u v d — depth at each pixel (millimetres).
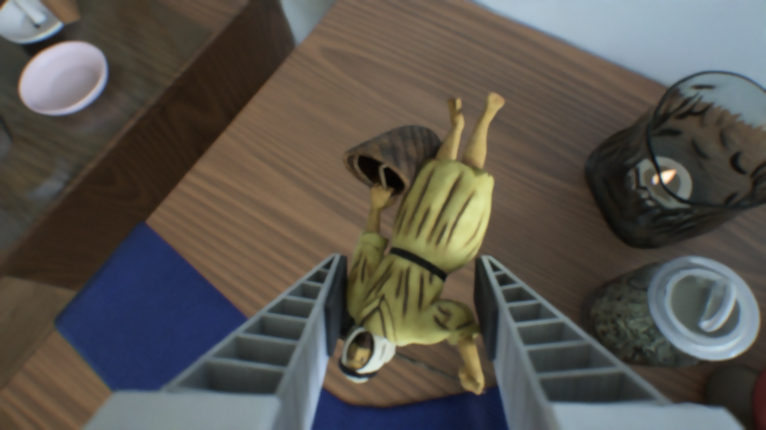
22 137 480
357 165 147
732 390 265
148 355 304
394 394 290
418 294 129
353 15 407
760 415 239
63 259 504
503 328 111
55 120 485
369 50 392
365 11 408
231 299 318
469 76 376
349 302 136
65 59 498
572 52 379
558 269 313
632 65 370
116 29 528
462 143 354
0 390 305
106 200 514
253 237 334
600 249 317
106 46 519
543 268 314
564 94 365
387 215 335
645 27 335
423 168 147
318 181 348
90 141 473
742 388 261
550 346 97
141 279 324
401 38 395
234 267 327
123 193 530
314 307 114
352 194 343
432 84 375
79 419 295
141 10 537
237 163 358
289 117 371
